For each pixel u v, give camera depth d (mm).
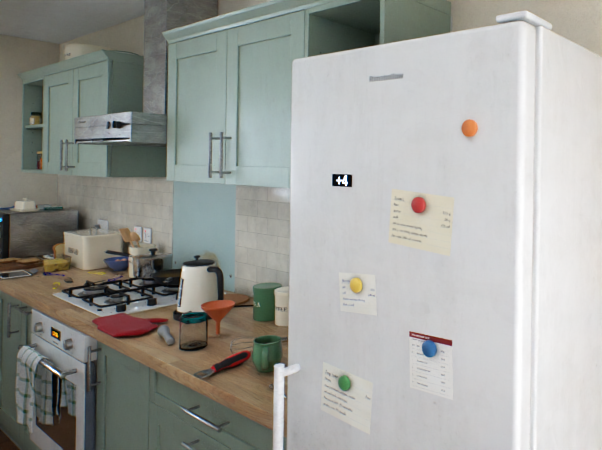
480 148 880
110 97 2559
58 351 2115
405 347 974
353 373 1056
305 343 1145
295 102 1172
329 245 1101
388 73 1006
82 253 2905
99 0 2781
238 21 1876
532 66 859
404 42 984
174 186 2803
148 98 2466
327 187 1107
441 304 926
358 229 1051
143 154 2684
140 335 1838
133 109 2643
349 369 1063
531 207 862
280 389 1110
